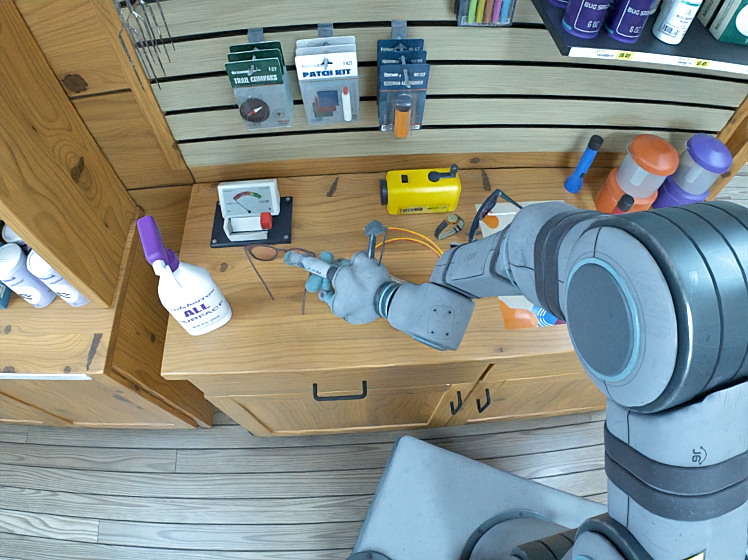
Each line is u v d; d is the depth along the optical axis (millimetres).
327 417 1211
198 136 861
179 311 722
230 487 1400
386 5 655
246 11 645
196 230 936
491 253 420
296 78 764
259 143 893
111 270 915
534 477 1417
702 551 191
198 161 921
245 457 1450
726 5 545
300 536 1329
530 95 839
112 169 928
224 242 907
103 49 685
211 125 840
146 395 1074
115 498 1363
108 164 910
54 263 738
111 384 951
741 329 172
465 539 559
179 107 794
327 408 1117
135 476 1404
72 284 807
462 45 724
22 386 986
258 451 1461
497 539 501
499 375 933
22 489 1352
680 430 192
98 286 859
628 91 813
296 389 925
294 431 1350
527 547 390
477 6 613
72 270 770
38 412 1200
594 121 883
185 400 1283
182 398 1261
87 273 821
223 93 778
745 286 172
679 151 965
